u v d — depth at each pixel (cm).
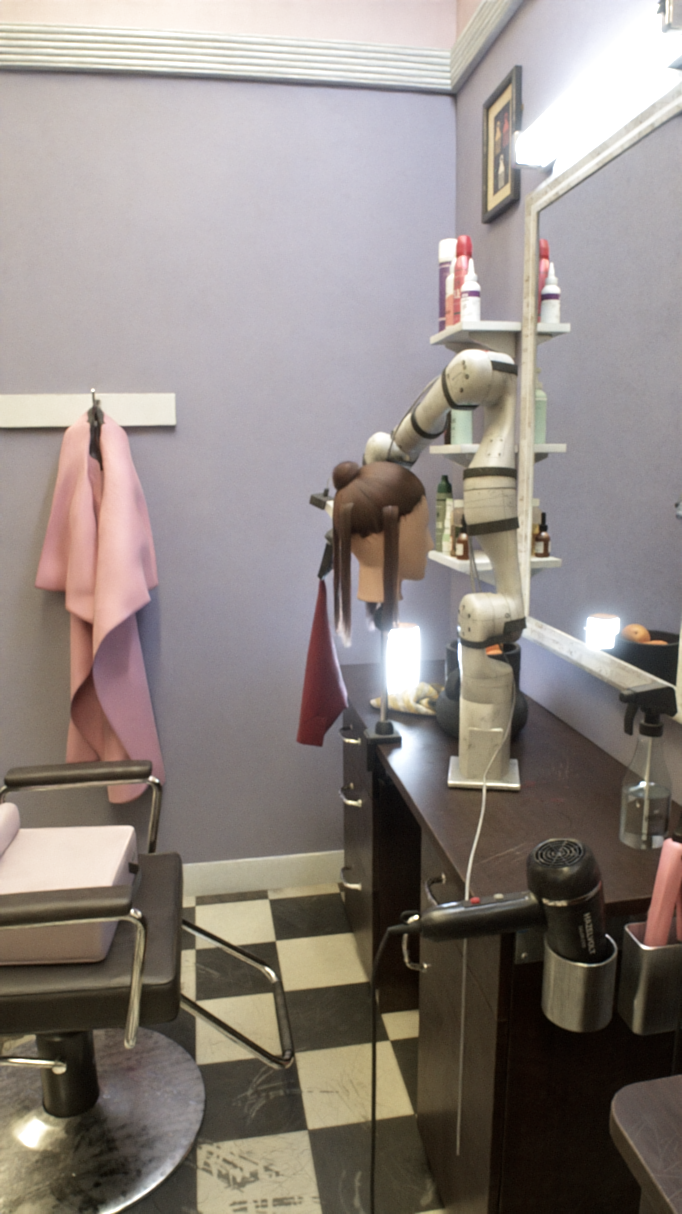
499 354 136.8
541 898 94.4
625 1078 115.8
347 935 237.4
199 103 216.7
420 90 225.7
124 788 232.0
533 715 181.8
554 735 168.6
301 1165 157.7
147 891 168.9
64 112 211.4
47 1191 148.5
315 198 226.7
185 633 244.4
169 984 140.7
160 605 241.5
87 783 185.0
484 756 141.7
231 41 212.8
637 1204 121.4
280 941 234.7
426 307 237.9
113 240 219.9
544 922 95.4
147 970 142.7
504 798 137.8
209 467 236.2
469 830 126.1
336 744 259.6
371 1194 99.7
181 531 238.4
